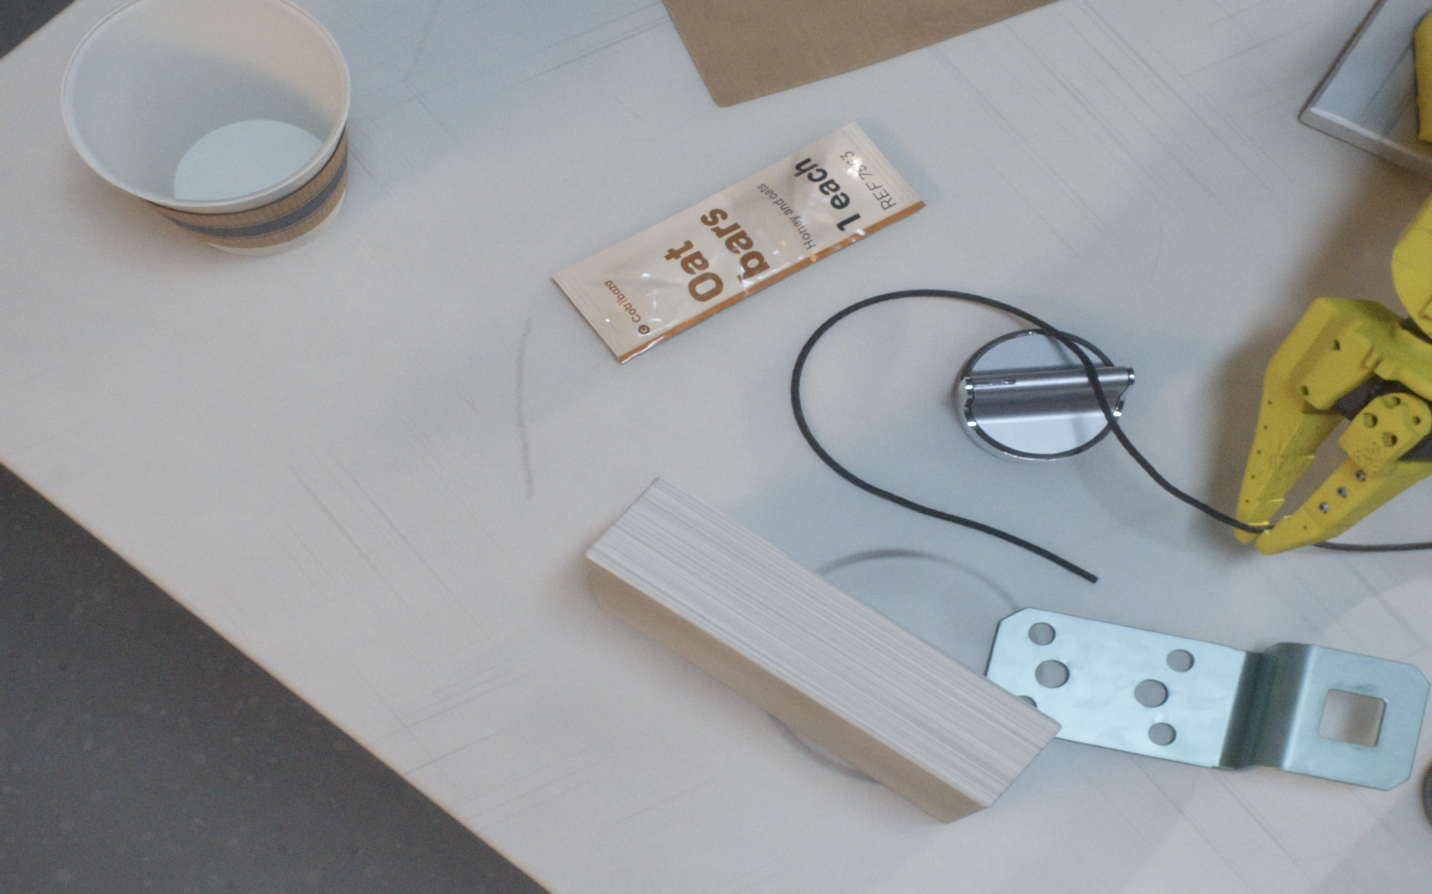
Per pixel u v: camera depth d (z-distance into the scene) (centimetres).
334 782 164.1
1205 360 94.4
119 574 167.3
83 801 163.8
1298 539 86.0
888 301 95.0
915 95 96.9
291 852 163.0
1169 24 97.6
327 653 91.8
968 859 90.1
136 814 163.6
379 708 91.3
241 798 163.8
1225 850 90.2
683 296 93.7
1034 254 95.4
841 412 93.9
